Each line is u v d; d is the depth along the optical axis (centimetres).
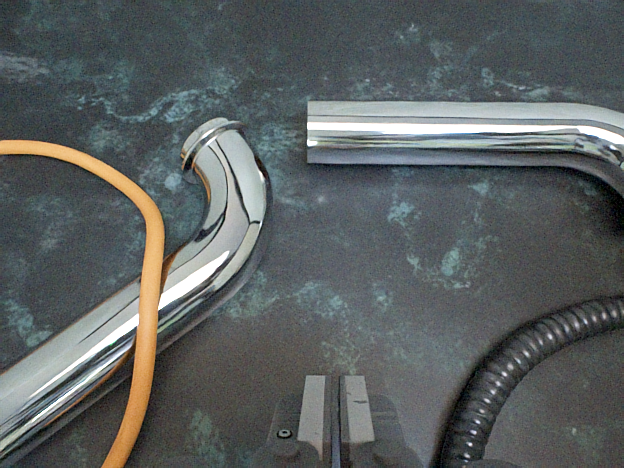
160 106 26.8
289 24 29.6
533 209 23.9
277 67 28.1
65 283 22.2
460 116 22.5
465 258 22.7
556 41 29.0
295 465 8.4
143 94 27.1
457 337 21.1
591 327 19.9
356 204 24.0
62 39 29.0
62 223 23.5
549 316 20.3
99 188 24.4
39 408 17.1
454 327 21.3
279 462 8.5
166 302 18.6
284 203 24.0
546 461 18.9
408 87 27.4
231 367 20.5
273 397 20.0
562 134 22.4
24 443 17.2
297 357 20.7
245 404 19.8
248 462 18.9
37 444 17.8
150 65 28.1
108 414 19.7
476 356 20.7
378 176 24.7
